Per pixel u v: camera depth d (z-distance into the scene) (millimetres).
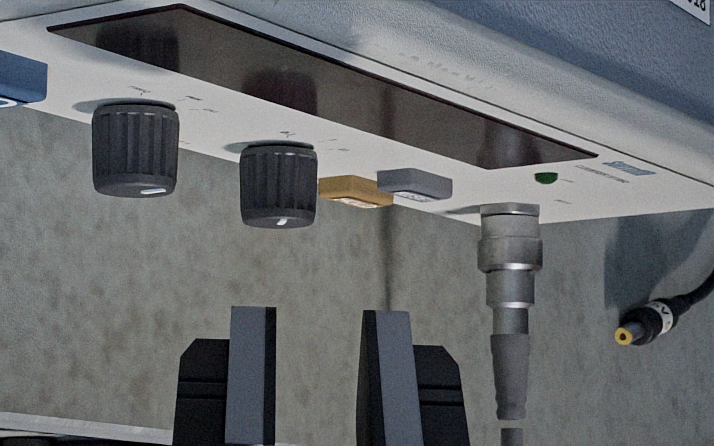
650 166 378
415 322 451
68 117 333
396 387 259
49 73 300
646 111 364
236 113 329
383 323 273
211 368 267
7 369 334
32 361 339
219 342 273
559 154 362
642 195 412
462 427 258
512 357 419
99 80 304
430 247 460
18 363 336
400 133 342
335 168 381
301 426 408
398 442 248
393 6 288
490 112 328
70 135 353
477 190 406
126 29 270
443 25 300
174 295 375
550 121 338
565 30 342
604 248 542
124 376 360
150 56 286
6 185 337
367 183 392
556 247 517
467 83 310
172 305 374
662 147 371
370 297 435
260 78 300
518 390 419
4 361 333
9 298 336
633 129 359
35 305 341
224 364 268
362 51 287
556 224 518
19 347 337
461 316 470
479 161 369
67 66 295
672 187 402
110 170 316
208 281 384
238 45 279
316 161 358
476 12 314
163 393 369
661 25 378
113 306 359
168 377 371
